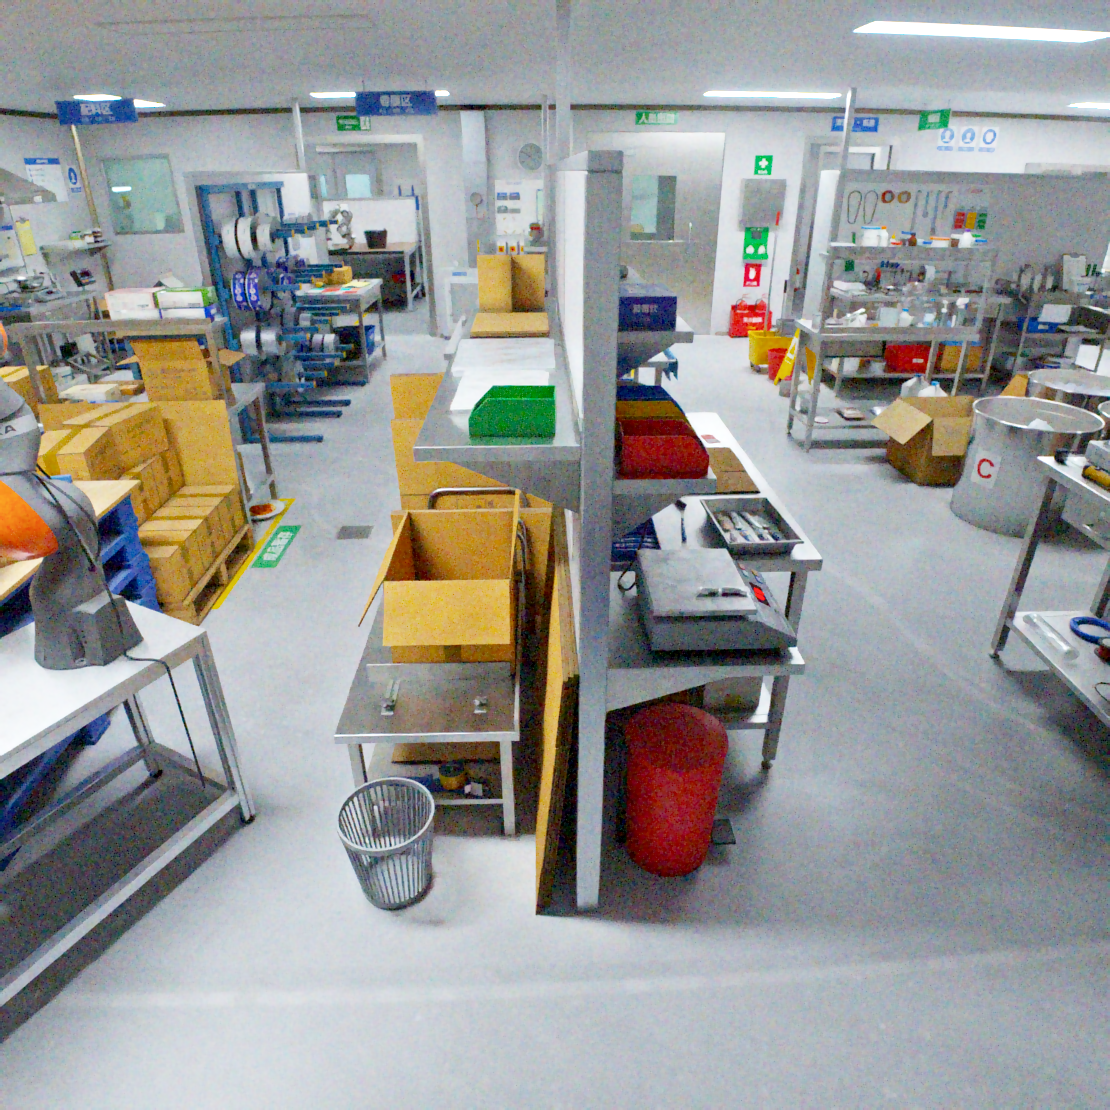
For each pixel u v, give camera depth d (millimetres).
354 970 1843
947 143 7960
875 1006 1751
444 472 2937
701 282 8588
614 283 1251
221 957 1869
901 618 3292
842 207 6259
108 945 1891
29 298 6148
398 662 2193
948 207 6245
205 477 3769
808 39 3763
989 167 8082
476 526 2520
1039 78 4968
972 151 8001
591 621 1561
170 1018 1725
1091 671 2599
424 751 2363
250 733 2631
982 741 2577
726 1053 1661
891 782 2410
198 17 3105
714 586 1723
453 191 8063
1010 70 4646
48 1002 1750
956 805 2317
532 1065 1641
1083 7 2821
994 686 2852
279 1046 1673
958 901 2006
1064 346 6849
